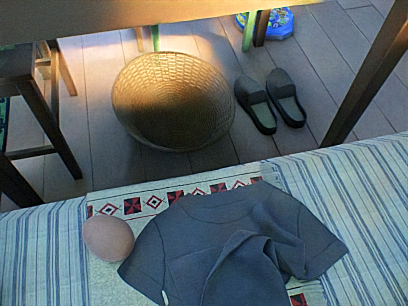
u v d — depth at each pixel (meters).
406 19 0.617
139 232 0.490
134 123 1.171
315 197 0.526
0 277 0.457
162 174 1.066
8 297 0.443
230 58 1.370
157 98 1.236
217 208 0.510
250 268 0.435
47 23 0.477
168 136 1.142
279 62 1.358
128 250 0.438
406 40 0.662
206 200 0.518
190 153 1.111
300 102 1.238
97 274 0.460
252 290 0.434
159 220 0.498
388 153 0.572
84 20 0.486
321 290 0.447
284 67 1.342
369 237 0.490
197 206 0.511
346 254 0.476
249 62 1.357
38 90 0.748
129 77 1.307
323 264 0.464
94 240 0.429
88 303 0.439
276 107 1.217
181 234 0.486
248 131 1.163
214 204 0.514
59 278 0.457
